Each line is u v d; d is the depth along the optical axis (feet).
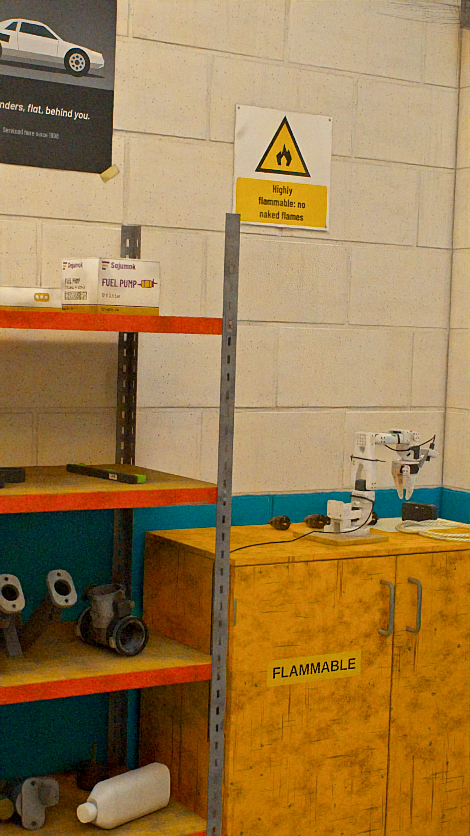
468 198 12.284
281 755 10.051
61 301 8.927
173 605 10.523
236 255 9.289
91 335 10.674
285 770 10.080
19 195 10.272
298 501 11.819
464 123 12.322
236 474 11.471
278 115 11.392
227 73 11.123
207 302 11.192
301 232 11.622
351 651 10.312
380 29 11.888
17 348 10.360
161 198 10.898
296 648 10.046
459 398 12.418
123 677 9.096
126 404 10.761
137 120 10.733
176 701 10.494
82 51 10.438
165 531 10.947
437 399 12.542
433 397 12.515
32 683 8.757
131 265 9.375
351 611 10.285
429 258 12.363
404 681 10.607
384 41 11.920
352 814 10.441
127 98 10.675
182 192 10.993
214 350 11.264
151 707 10.862
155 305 9.530
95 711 10.949
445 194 12.404
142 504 9.069
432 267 12.388
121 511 10.812
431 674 10.745
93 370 10.705
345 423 12.019
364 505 10.943
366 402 12.120
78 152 10.485
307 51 11.513
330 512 10.799
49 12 10.274
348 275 11.924
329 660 10.211
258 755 9.943
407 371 12.335
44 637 10.051
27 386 10.427
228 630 9.803
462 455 12.388
